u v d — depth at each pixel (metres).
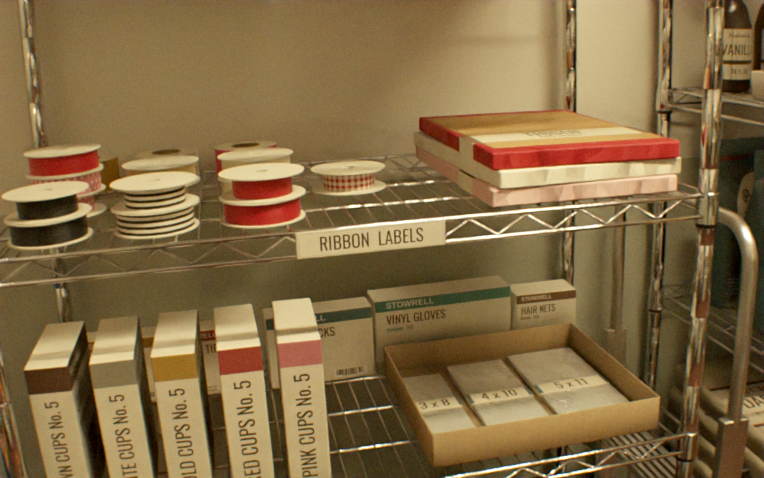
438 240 0.914
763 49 1.321
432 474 1.552
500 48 1.363
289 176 0.922
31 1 1.136
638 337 1.575
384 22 1.310
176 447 0.940
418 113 1.362
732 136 1.508
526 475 1.602
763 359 1.535
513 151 0.935
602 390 1.188
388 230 0.898
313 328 0.976
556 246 1.483
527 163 0.940
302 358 0.946
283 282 1.386
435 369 1.309
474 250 1.449
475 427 1.100
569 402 1.157
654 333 1.519
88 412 0.978
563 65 1.352
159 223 0.874
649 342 1.528
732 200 1.333
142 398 0.950
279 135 1.320
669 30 1.364
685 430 1.073
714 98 0.948
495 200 0.942
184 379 0.920
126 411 0.915
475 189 1.001
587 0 1.374
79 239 0.874
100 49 1.222
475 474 1.010
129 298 1.334
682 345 1.605
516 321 1.366
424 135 1.231
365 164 1.098
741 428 1.119
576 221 1.479
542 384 1.215
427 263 1.435
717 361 1.541
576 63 1.345
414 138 1.270
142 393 0.958
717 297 1.376
